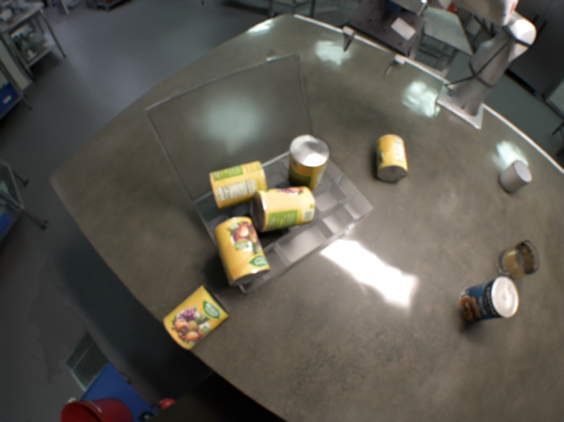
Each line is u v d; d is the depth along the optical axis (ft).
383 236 1.841
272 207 1.409
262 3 9.493
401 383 1.356
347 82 2.685
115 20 9.044
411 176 2.121
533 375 1.289
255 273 1.338
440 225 1.914
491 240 1.876
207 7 9.205
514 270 1.549
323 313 1.567
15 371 2.615
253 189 1.543
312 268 1.703
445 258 1.782
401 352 1.456
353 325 1.537
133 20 8.826
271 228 1.475
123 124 2.225
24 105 6.104
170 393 3.138
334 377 1.377
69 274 3.804
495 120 2.711
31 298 3.431
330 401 1.303
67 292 3.642
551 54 6.287
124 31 8.264
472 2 0.986
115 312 3.628
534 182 2.269
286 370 1.387
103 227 1.720
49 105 6.015
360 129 2.336
